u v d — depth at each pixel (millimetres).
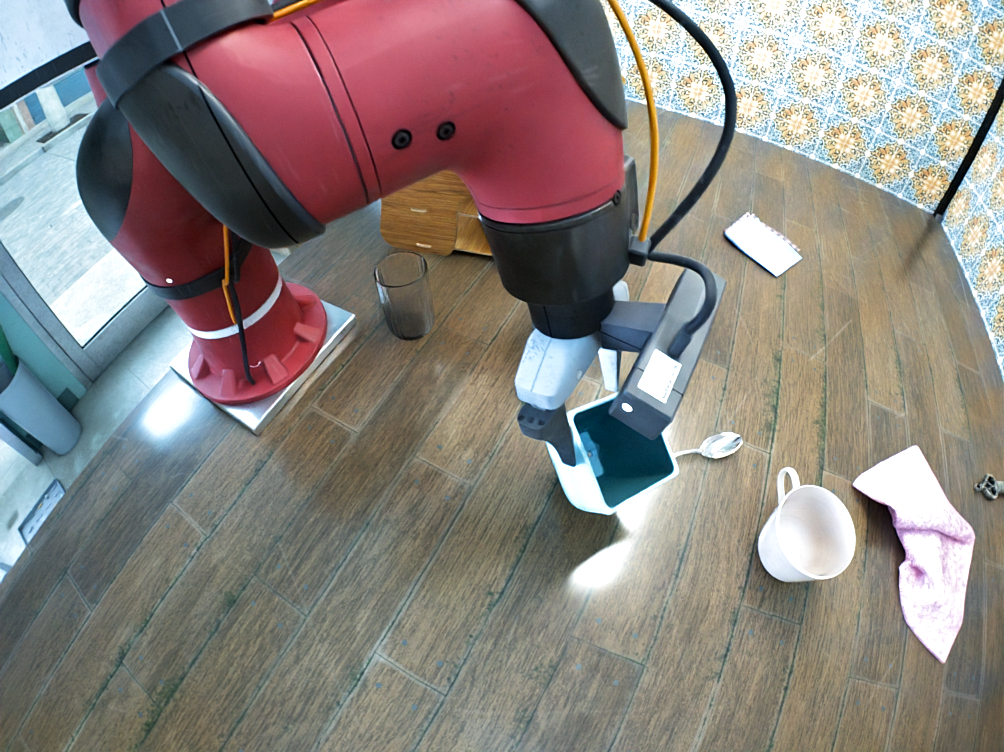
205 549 397
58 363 1416
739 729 295
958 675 276
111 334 1657
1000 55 535
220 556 394
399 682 333
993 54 546
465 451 485
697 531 424
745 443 488
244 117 121
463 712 319
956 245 785
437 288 647
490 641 361
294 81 123
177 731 273
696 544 415
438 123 154
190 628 341
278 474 459
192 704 293
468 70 145
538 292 241
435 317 610
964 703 253
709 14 893
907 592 348
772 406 520
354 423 504
